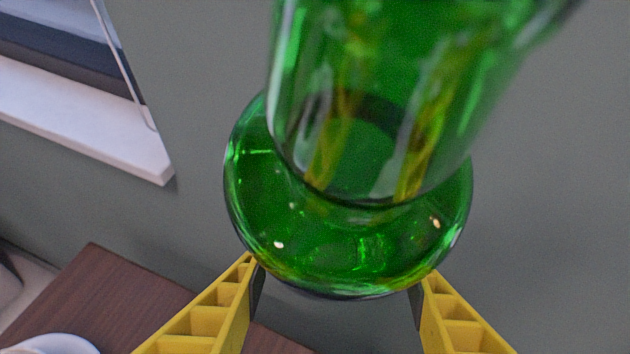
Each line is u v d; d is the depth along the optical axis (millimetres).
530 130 223
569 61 189
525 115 217
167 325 99
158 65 322
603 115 200
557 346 364
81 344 458
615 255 260
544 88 203
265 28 251
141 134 456
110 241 761
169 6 272
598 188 230
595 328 322
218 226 497
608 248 258
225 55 282
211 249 564
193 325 107
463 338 105
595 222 248
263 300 624
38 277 1334
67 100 492
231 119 332
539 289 317
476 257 323
